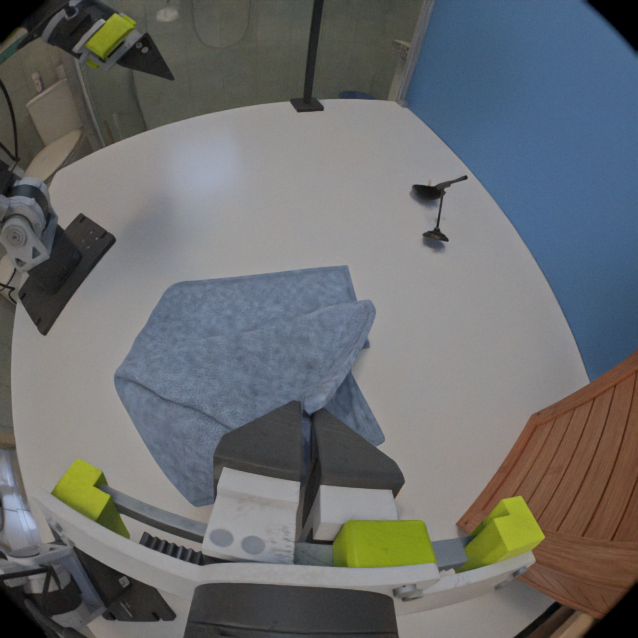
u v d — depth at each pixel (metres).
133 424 0.257
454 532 0.238
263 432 0.095
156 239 0.353
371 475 0.079
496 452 0.280
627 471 0.082
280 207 0.391
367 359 0.315
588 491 0.109
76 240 0.332
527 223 0.408
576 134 0.233
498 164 0.420
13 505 0.541
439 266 0.377
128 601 0.151
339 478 0.076
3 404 0.693
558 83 0.207
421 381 0.310
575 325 0.354
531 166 0.350
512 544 0.053
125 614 0.138
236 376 0.248
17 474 0.629
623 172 0.180
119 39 0.084
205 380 0.230
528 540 0.053
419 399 0.301
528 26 0.173
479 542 0.065
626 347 0.247
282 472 0.075
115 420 0.255
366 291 0.349
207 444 0.214
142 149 0.440
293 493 0.071
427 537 0.055
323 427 0.110
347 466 0.082
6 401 0.722
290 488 0.073
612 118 0.151
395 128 0.527
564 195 0.309
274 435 0.094
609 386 0.167
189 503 0.233
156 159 0.425
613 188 0.210
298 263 0.355
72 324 0.291
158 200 0.383
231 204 0.387
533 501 0.166
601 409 0.162
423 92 0.511
